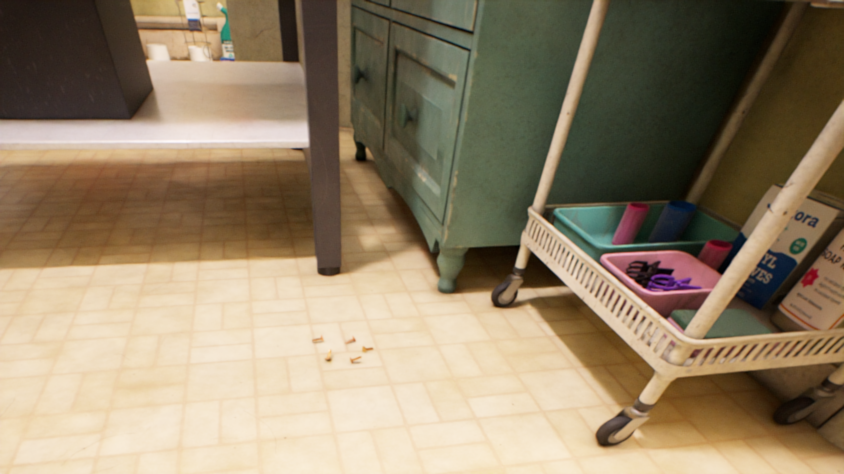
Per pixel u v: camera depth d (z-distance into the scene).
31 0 0.716
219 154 1.511
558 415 0.670
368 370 0.731
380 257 1.014
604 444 0.623
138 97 0.914
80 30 0.750
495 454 0.612
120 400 0.664
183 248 1.016
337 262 0.924
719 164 0.732
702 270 0.621
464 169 0.722
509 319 0.850
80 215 1.127
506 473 0.590
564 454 0.616
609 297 0.632
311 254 1.015
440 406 0.676
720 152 0.717
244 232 1.086
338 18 1.515
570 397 0.699
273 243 1.048
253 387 0.693
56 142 0.741
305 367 0.731
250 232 1.087
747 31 0.645
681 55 0.654
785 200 0.382
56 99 0.812
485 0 0.572
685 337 0.490
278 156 1.515
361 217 1.171
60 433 0.615
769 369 0.718
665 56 0.651
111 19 0.802
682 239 0.777
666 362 0.520
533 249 0.748
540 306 0.887
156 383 0.693
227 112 0.914
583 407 0.684
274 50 1.639
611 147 0.735
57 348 0.746
